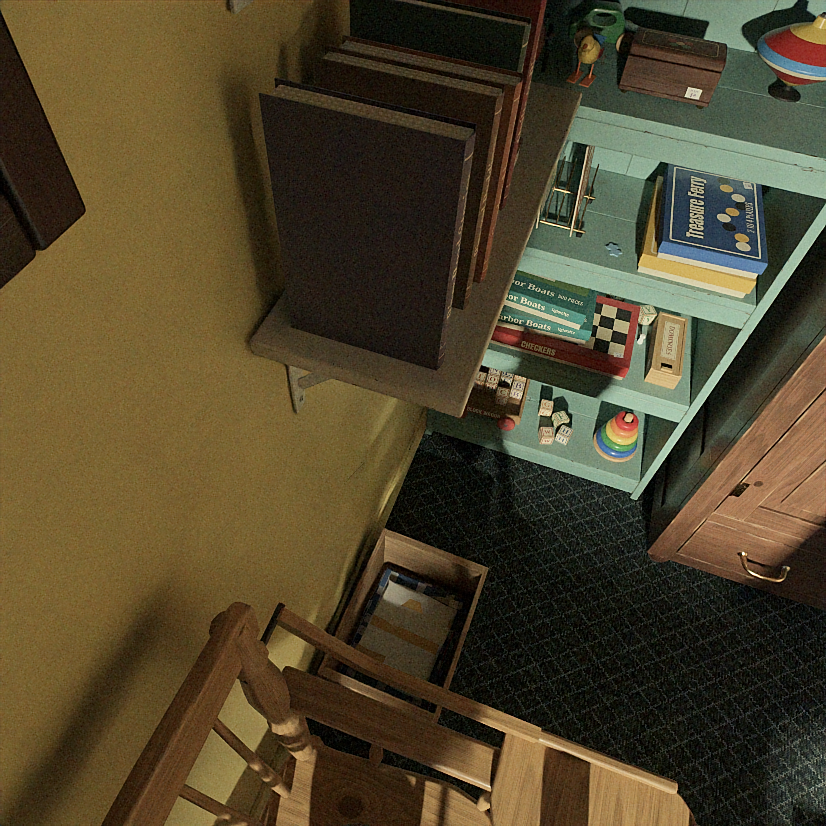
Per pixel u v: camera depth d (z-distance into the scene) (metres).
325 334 0.557
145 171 0.369
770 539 1.337
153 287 0.409
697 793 1.285
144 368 0.426
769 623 1.507
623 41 1.078
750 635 1.487
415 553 1.428
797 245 1.030
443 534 1.603
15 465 0.339
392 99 0.458
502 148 0.503
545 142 0.777
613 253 1.204
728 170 0.978
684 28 1.137
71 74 0.299
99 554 0.440
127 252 0.375
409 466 1.710
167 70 0.361
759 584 1.477
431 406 0.538
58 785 0.480
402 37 0.490
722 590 1.551
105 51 0.314
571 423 1.736
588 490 1.703
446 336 0.523
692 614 1.510
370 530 1.487
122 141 0.344
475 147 0.464
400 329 0.520
